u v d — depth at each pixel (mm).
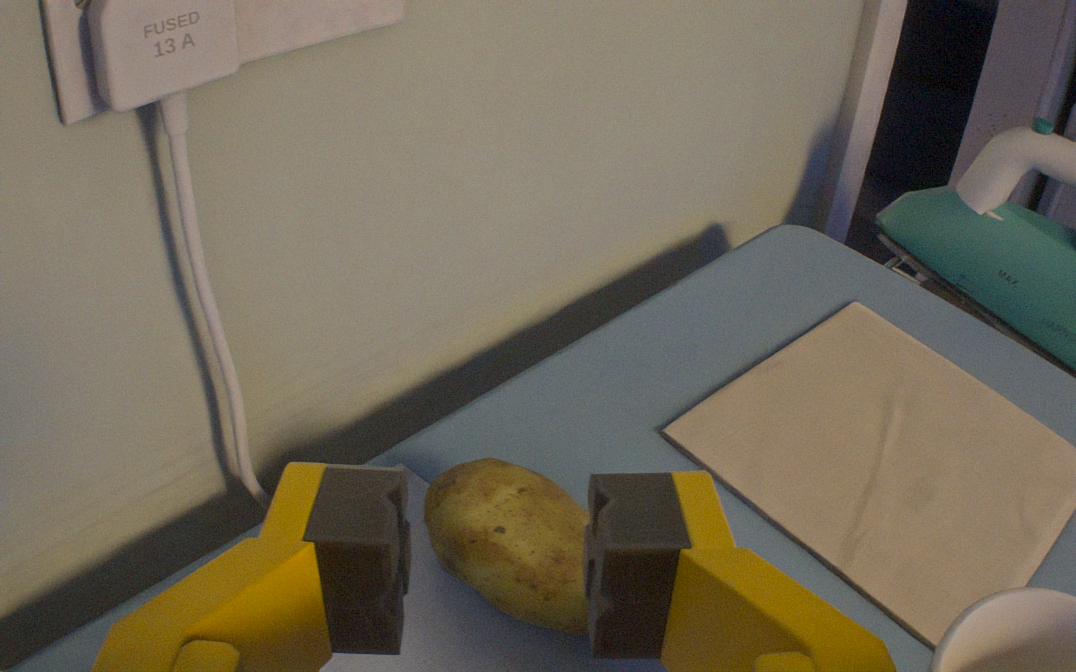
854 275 521
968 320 492
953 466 384
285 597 81
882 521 355
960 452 392
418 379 463
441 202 406
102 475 330
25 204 248
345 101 333
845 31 627
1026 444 399
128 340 310
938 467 383
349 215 367
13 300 261
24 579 318
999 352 468
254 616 77
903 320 486
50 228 261
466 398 506
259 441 395
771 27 542
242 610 75
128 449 335
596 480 97
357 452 455
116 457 332
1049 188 1701
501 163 422
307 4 285
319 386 408
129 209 283
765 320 476
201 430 363
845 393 423
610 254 541
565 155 456
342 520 87
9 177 238
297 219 346
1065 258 492
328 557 85
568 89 429
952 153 1966
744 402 413
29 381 281
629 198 524
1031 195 1783
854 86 671
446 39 354
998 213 530
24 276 261
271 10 275
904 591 325
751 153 612
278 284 357
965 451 393
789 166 672
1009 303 524
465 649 300
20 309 265
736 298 491
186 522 383
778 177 667
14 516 301
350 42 318
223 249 325
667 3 450
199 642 67
